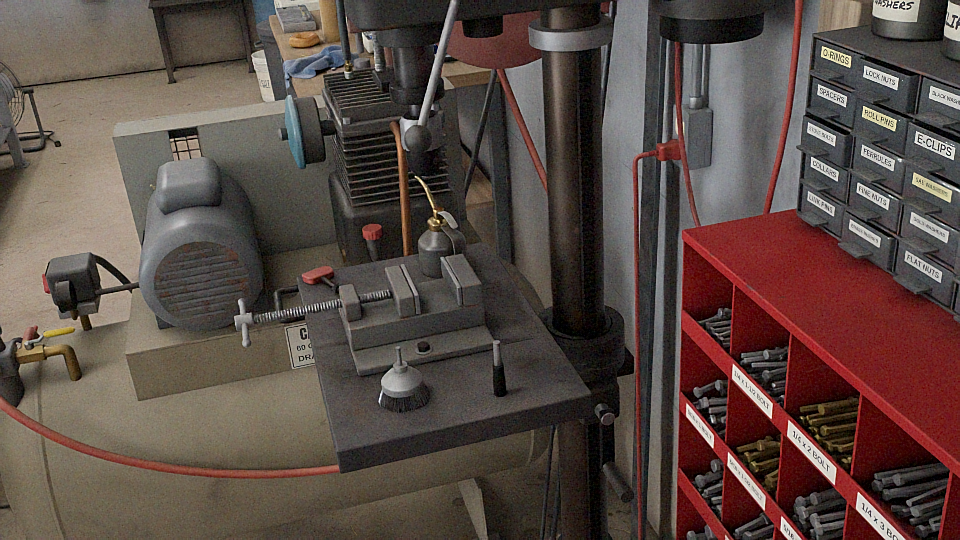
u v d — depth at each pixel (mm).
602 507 1602
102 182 4727
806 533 978
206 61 6720
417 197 1914
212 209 1817
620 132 2021
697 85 1594
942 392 772
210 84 6250
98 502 1855
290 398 1925
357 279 1555
